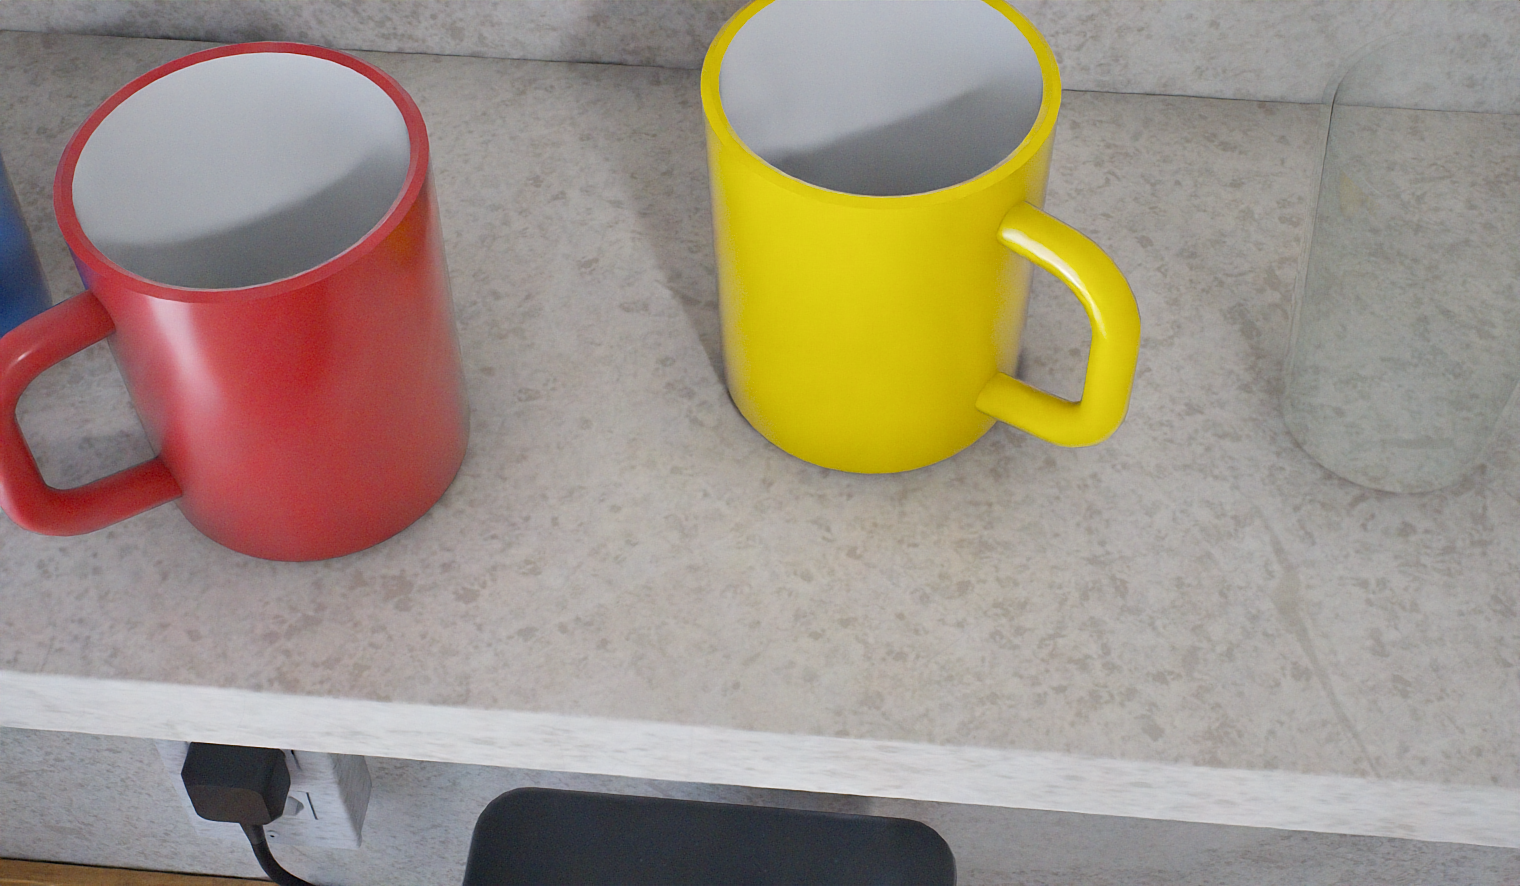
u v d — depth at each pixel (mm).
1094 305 451
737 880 764
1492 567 498
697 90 608
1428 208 574
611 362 542
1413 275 558
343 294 439
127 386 474
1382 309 551
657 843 773
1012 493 514
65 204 445
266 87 484
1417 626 488
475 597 496
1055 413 490
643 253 567
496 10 608
